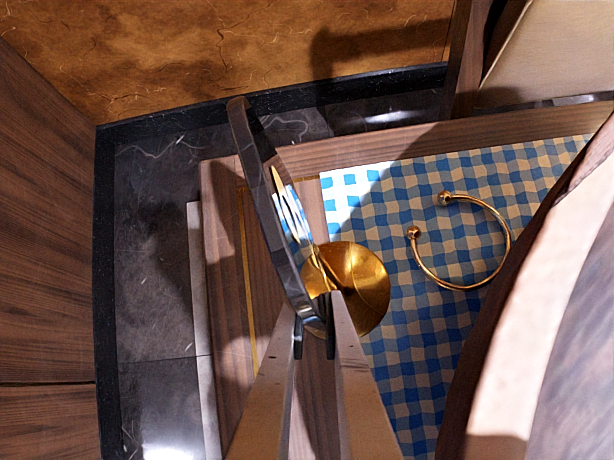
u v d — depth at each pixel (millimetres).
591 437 227
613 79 470
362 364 92
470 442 101
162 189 1168
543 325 108
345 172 312
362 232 299
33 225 824
